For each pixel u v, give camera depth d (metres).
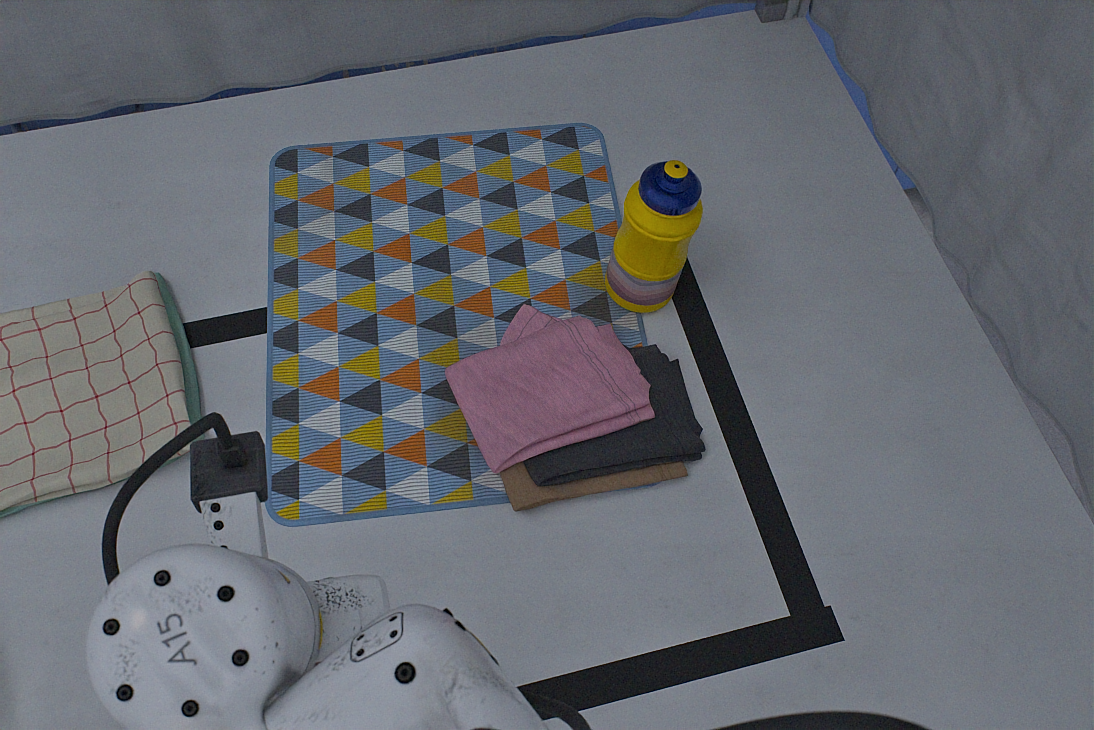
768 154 1.174
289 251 1.085
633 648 0.879
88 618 0.882
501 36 1.244
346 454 0.964
